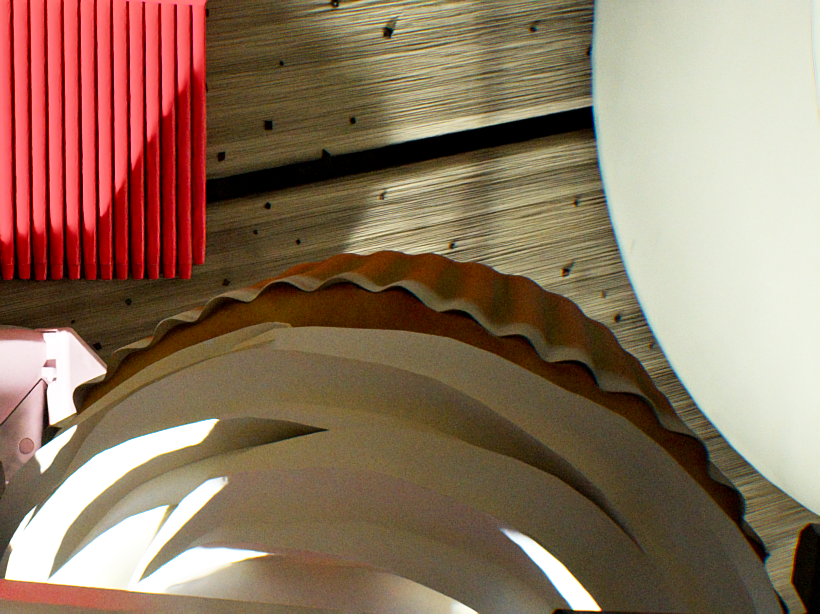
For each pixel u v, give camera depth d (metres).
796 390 0.300
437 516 0.119
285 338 0.136
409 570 0.117
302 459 0.124
